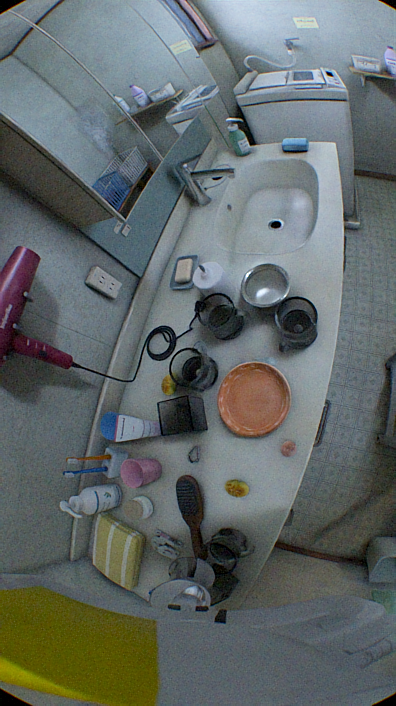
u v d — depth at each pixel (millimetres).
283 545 949
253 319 567
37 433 452
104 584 470
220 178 766
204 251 690
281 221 765
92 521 599
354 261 1221
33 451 443
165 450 570
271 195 809
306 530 953
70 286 480
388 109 631
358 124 888
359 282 1182
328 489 981
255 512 441
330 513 933
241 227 817
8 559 326
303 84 551
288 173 717
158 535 505
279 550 906
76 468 562
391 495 817
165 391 591
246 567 401
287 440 461
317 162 610
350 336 1143
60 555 491
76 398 547
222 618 53
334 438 1048
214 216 717
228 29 448
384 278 1116
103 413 612
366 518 837
